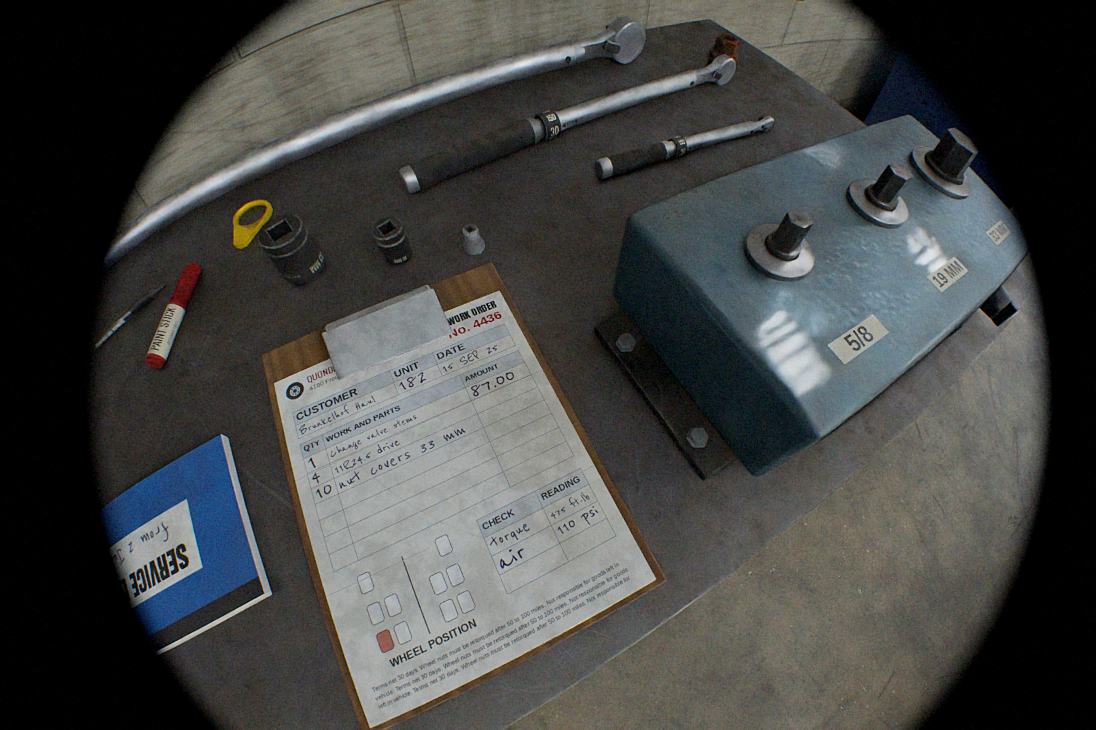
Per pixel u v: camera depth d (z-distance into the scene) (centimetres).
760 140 51.1
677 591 29.1
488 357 36.1
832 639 105.8
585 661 27.1
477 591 28.4
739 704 99.4
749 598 110.5
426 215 43.6
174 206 40.5
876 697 98.9
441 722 25.3
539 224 43.4
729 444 32.1
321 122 44.6
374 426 33.2
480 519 30.4
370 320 36.0
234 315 38.0
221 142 45.8
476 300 38.6
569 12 56.5
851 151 34.6
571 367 36.4
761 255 27.7
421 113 51.7
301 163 47.5
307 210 43.9
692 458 32.3
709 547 30.4
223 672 25.4
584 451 32.8
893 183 28.7
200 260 41.0
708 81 57.0
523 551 29.6
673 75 52.0
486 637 27.2
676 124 51.7
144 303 37.8
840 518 119.9
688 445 32.6
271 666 26.0
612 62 58.3
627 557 29.6
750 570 113.6
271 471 31.8
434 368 35.5
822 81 98.4
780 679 101.8
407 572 28.7
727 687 101.2
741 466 33.1
